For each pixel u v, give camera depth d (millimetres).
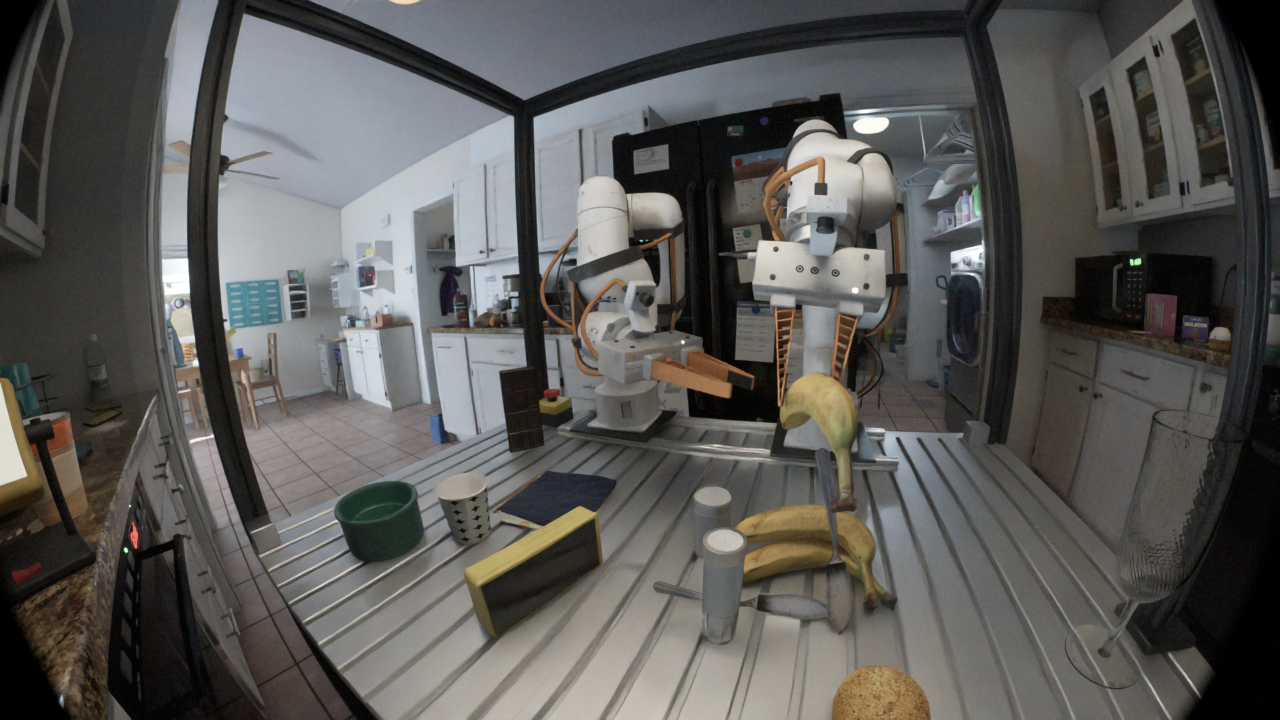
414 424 3099
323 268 4317
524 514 478
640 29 1836
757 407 1331
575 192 2134
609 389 770
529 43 1947
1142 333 674
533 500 513
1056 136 1119
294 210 3869
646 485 572
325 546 378
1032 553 262
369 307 4232
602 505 509
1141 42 517
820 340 579
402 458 2373
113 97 478
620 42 1950
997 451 494
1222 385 340
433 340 2549
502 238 2474
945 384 2852
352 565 353
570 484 558
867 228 360
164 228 2446
